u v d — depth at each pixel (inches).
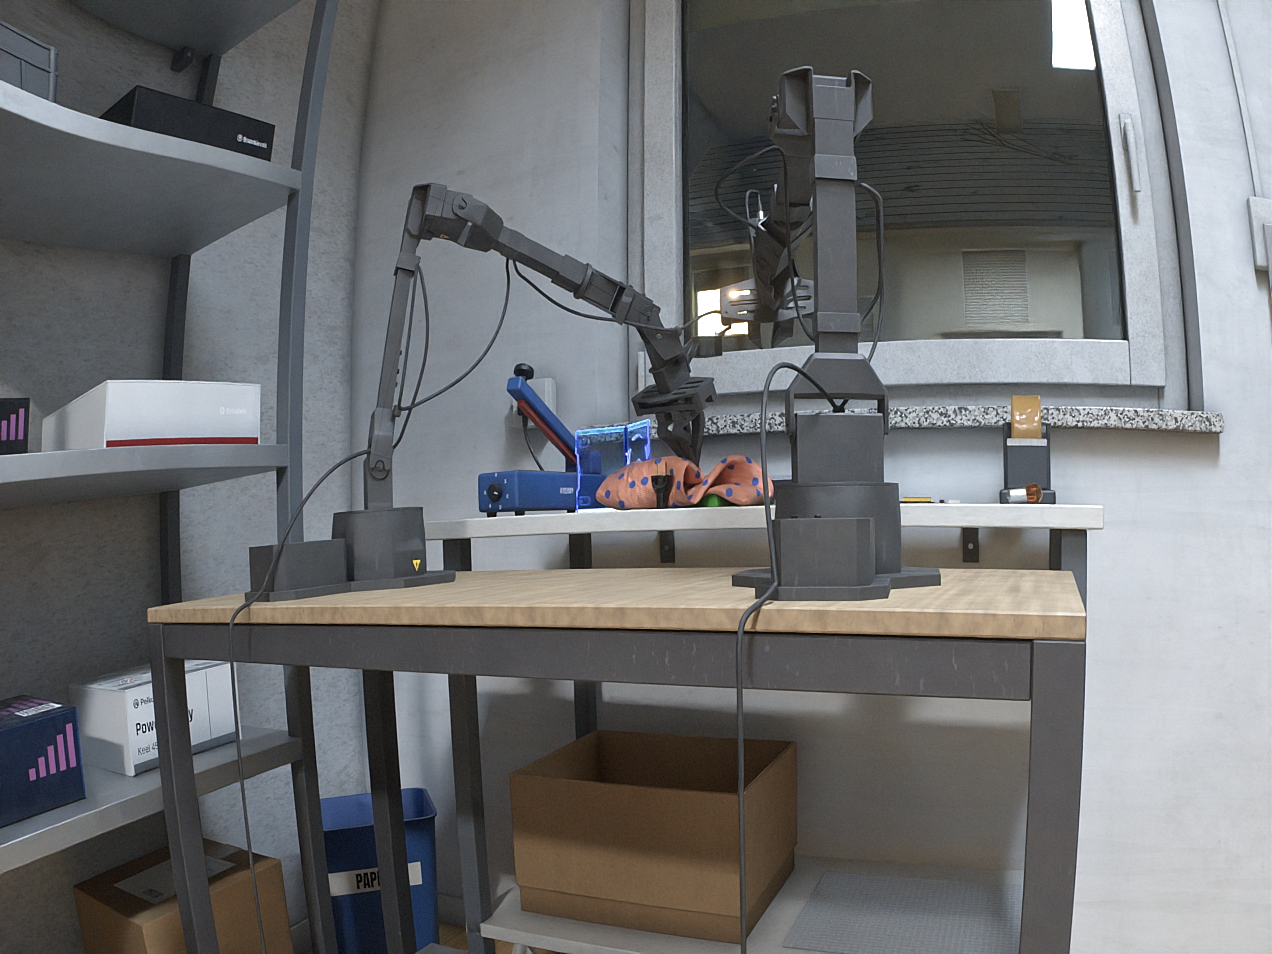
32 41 30.71
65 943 47.24
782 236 43.51
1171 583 58.81
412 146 74.80
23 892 43.64
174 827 39.41
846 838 68.68
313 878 54.67
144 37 46.01
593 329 70.81
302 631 33.99
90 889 45.72
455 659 31.18
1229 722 58.30
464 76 72.29
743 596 30.23
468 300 74.33
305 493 74.57
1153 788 60.69
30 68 30.78
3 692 42.69
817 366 33.82
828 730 68.22
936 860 66.58
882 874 63.42
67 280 45.02
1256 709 57.49
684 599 29.71
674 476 51.42
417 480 77.93
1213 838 59.45
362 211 77.36
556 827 56.48
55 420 41.75
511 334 73.28
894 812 67.25
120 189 38.98
